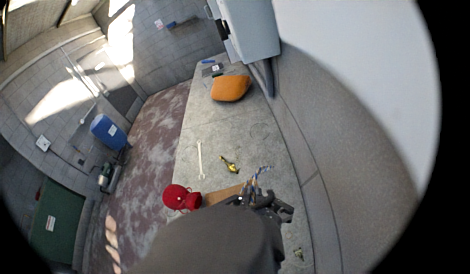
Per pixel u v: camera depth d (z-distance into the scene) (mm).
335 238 80
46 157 781
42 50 826
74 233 695
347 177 93
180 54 2877
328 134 143
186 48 2781
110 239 847
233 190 382
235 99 707
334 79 108
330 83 118
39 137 728
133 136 2451
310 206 213
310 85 171
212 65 1215
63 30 1193
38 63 785
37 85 796
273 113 538
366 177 60
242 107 658
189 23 2389
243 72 905
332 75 109
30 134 606
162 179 1452
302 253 141
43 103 899
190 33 2543
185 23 2385
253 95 690
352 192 78
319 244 123
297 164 316
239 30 219
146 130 2411
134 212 1162
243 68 948
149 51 2775
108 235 897
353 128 87
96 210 1263
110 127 1802
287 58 228
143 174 1610
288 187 316
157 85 3463
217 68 1086
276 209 141
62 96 1268
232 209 60
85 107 1718
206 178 453
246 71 900
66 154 1137
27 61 567
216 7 508
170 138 1972
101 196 1438
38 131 751
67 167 1076
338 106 111
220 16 539
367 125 65
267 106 596
